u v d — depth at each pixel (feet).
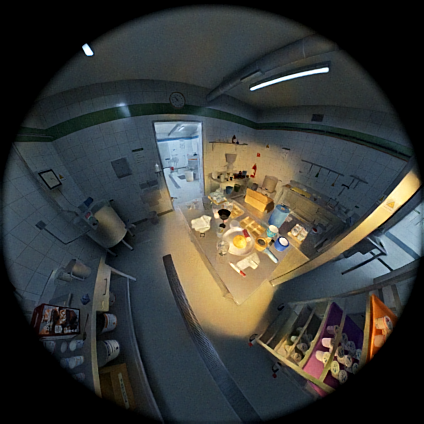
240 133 6.554
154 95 2.600
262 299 3.104
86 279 1.377
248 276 1.714
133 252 4.718
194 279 3.919
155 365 1.140
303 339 1.047
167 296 3.219
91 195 3.551
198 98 3.625
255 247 2.212
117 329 1.432
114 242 3.671
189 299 3.219
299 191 5.030
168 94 2.859
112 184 4.124
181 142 18.258
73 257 1.888
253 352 1.597
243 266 1.886
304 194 4.718
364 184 2.103
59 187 1.695
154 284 3.544
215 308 2.970
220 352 1.701
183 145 18.930
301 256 2.024
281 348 1.048
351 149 2.127
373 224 0.545
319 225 4.791
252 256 2.061
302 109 3.212
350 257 3.538
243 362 1.373
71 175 2.317
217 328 2.373
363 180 1.932
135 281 3.443
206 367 1.299
